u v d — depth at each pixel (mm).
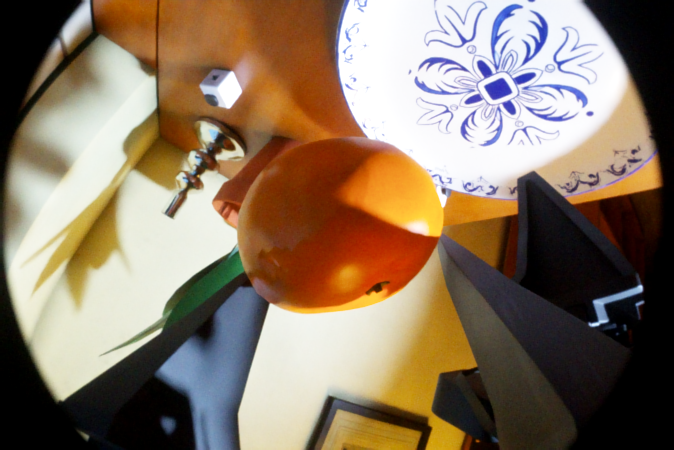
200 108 442
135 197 570
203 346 81
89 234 518
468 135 276
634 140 191
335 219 68
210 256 628
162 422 64
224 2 255
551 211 134
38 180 304
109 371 67
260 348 650
